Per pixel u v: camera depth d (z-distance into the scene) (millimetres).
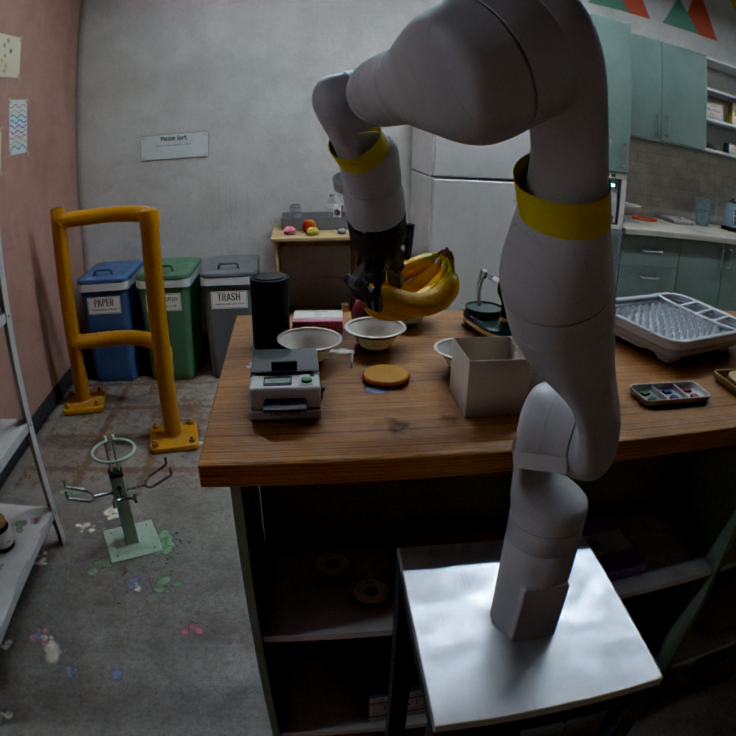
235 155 3327
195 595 1762
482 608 742
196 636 1596
